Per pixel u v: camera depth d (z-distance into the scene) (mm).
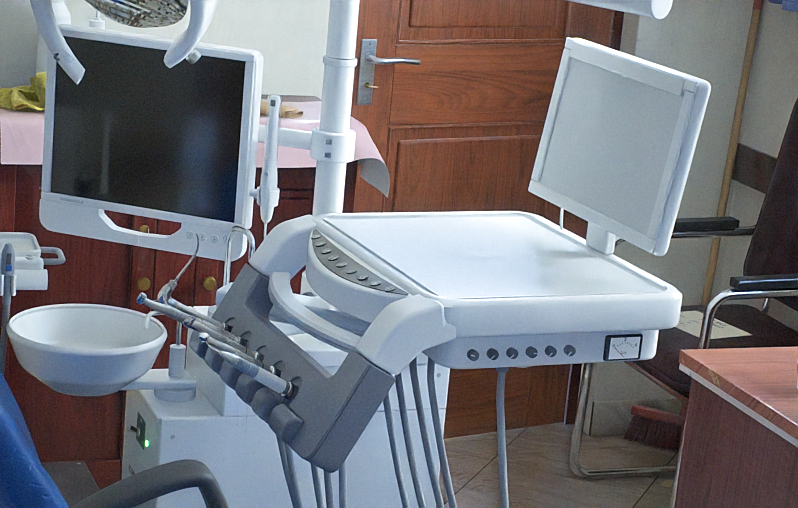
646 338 2617
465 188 4857
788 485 3141
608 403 5172
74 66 2930
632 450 5104
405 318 2435
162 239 3167
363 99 4601
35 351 2932
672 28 4942
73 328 3140
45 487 2246
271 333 2676
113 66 3130
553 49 4888
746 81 5003
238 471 3072
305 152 4150
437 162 4786
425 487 3199
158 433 3019
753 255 4792
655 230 2614
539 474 4866
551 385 5190
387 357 2438
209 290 4203
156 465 3033
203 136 3108
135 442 3169
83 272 4096
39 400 4141
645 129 2677
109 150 3166
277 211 4212
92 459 4230
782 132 4915
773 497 3184
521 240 2834
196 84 3091
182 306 2747
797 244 4610
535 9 4829
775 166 4768
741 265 5108
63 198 3207
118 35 3117
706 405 3388
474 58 4758
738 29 5010
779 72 4926
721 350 3452
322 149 3090
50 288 4081
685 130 2587
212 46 3076
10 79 4288
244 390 2619
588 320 2545
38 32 4210
